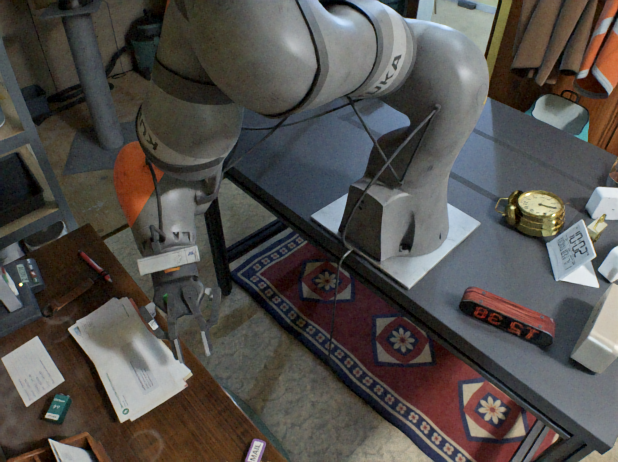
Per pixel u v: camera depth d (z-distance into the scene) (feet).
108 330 2.493
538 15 4.625
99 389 2.267
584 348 2.312
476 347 2.499
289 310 5.737
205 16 1.229
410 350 5.361
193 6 1.258
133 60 11.276
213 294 2.233
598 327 2.283
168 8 1.471
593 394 2.270
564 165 4.005
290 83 1.283
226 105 1.711
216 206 4.839
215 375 5.021
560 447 2.376
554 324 2.489
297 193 3.499
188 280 2.226
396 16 1.791
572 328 2.609
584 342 2.294
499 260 3.032
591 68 4.859
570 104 5.217
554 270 2.948
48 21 9.169
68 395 2.187
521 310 2.541
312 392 4.922
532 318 2.498
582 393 2.276
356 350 5.335
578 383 2.323
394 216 2.790
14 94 3.804
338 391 4.944
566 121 5.376
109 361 2.340
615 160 4.141
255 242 5.726
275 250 6.527
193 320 5.579
